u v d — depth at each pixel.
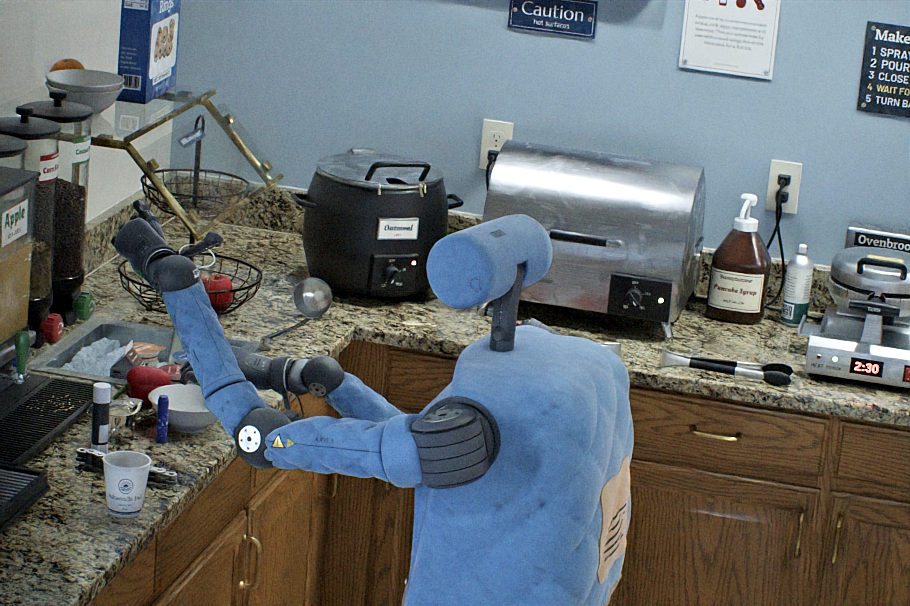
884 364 5.164
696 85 5.650
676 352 5.310
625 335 5.395
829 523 5.181
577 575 3.828
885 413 5.069
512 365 3.867
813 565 5.228
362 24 5.794
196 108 5.940
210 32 5.884
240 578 4.785
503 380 3.816
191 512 4.414
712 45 5.614
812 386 5.168
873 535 5.166
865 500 5.151
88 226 5.461
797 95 5.603
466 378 3.815
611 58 5.679
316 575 5.445
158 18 4.872
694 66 5.636
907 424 5.064
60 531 4.071
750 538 5.225
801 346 5.432
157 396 4.613
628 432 4.030
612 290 5.346
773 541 5.219
